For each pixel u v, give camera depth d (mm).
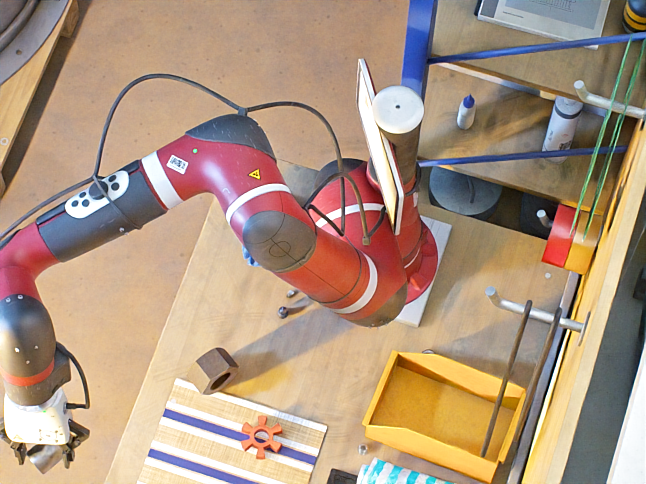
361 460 3428
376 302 3091
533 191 3589
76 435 3022
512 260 3585
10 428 2986
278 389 3479
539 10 3268
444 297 3554
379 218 3156
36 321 2809
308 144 4675
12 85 4601
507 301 2492
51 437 2991
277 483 3407
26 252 2901
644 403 2110
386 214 3211
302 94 4728
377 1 4835
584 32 3254
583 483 4038
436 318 3537
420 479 3382
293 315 3536
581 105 3419
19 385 2874
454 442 3440
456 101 3659
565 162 3611
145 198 2877
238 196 2820
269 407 3463
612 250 2400
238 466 3419
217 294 3550
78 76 4739
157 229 4580
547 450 2517
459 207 3947
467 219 3617
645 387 2117
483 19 3266
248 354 3504
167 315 4494
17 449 3039
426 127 3636
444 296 3555
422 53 3171
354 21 4811
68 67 4748
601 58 3245
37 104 4707
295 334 3521
